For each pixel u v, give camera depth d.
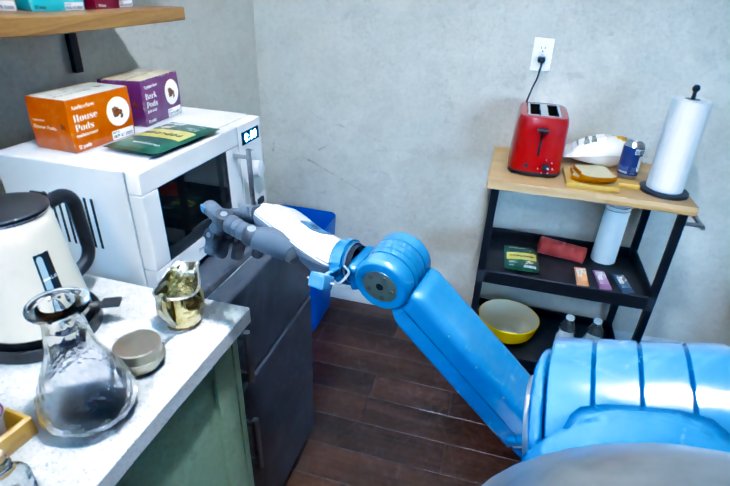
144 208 0.864
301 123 2.093
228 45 1.800
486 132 1.898
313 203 2.261
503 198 2.001
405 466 1.624
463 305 0.639
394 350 2.129
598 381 0.255
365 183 2.140
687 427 0.212
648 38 1.606
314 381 1.950
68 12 0.912
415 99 1.914
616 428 0.216
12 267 0.662
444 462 1.643
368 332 2.231
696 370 0.243
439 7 1.742
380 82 1.921
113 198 0.872
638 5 1.571
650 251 1.936
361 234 2.268
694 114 1.352
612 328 2.037
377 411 1.826
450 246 2.169
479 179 1.991
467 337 0.616
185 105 1.618
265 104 2.098
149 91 1.063
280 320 1.243
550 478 0.139
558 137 1.520
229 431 0.920
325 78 1.974
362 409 1.832
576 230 1.980
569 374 0.264
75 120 0.887
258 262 1.094
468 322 0.630
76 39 1.144
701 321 2.009
